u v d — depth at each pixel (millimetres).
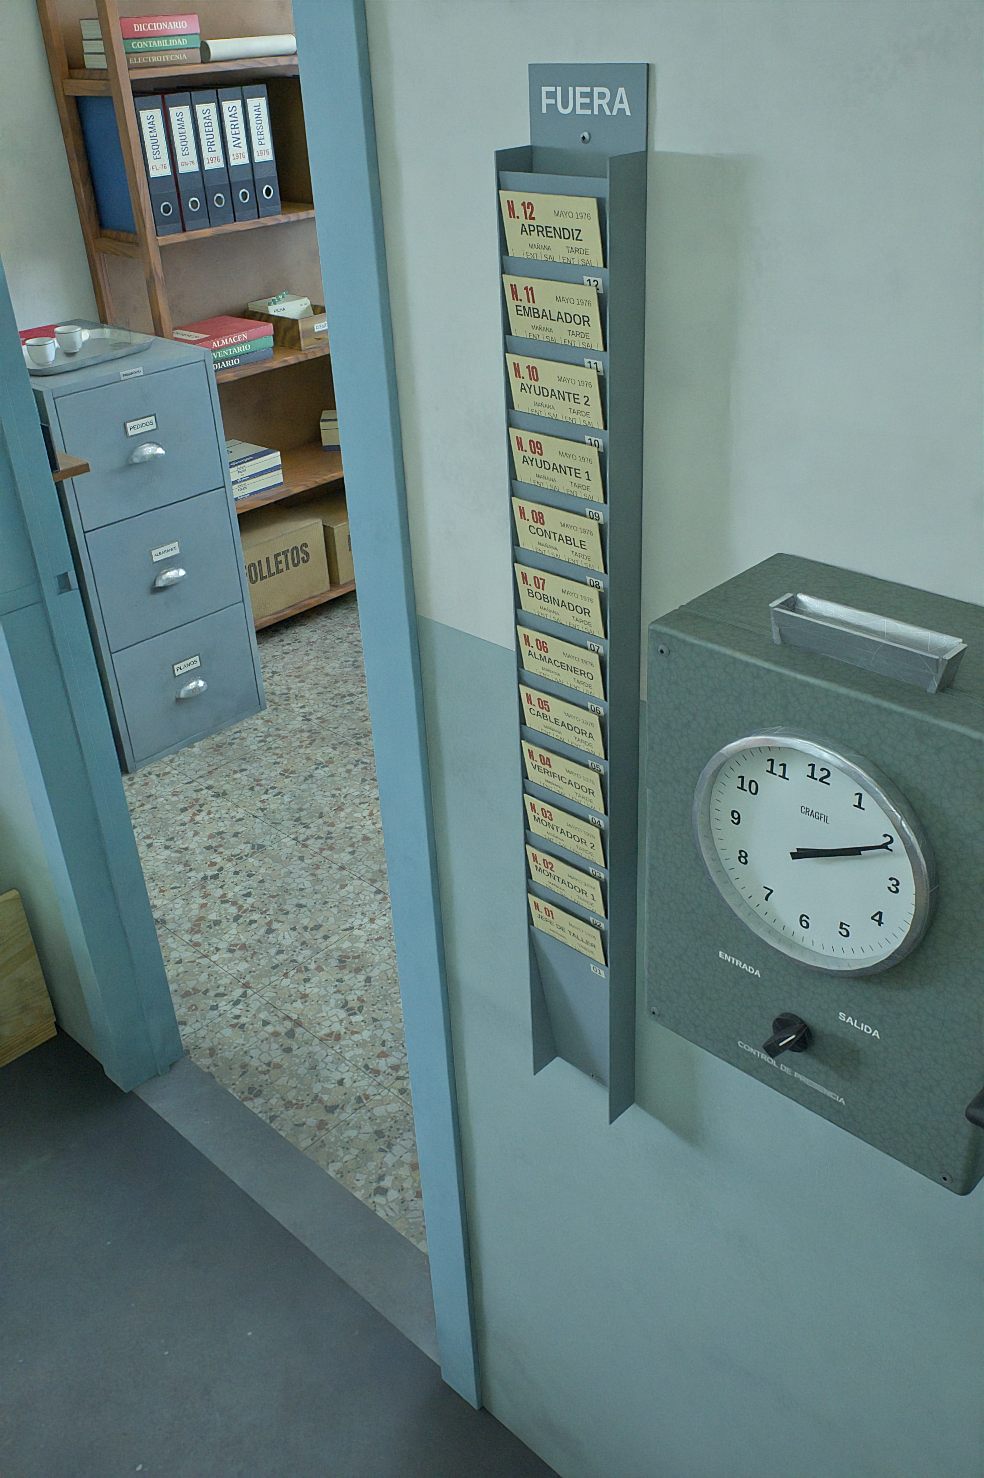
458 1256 1677
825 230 776
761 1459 1377
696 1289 1334
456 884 1347
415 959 1448
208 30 3543
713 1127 1204
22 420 1832
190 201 3342
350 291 1078
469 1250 1671
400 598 1199
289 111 3610
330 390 4249
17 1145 2306
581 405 913
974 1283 1044
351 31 962
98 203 3451
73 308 3535
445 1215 1656
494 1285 1662
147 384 3069
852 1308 1167
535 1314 1613
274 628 4149
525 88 887
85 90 3210
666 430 919
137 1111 2362
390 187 1014
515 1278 1612
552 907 1169
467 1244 1662
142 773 3402
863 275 770
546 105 877
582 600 987
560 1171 1432
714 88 789
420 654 1232
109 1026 2319
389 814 1363
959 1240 1037
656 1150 1285
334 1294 2011
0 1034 2432
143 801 3282
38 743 2022
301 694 3747
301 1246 2090
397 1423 1826
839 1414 1246
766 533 894
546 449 949
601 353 884
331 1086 2393
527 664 1069
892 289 761
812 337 810
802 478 856
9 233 3345
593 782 1063
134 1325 1981
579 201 839
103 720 2096
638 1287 1413
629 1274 1416
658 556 971
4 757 2167
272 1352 1930
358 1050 2471
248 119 3388
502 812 1239
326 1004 2588
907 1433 1183
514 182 879
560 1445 1713
